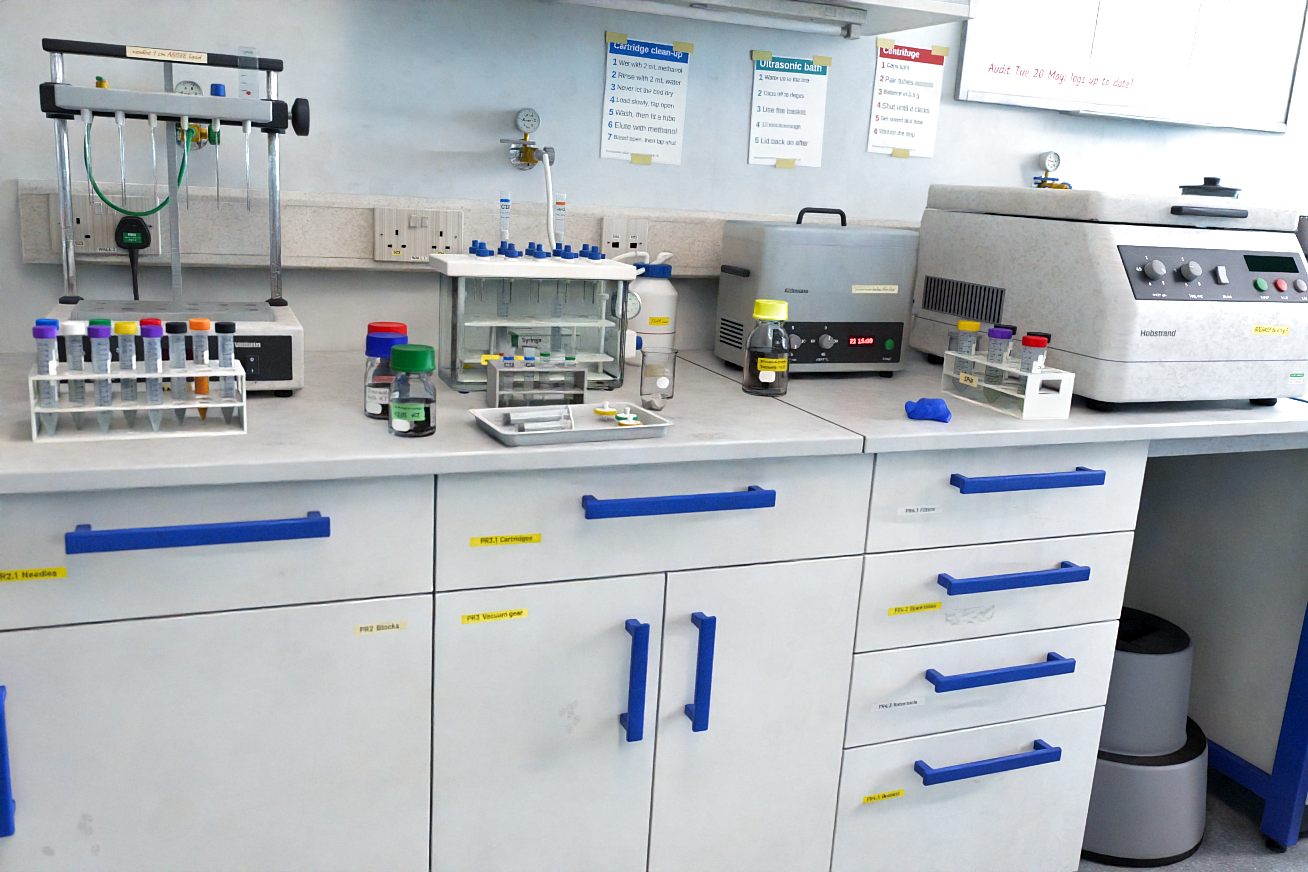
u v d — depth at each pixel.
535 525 1.320
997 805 1.735
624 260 1.926
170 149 1.528
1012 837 1.766
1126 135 2.363
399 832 1.347
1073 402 1.769
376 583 1.262
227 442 1.216
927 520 1.547
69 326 1.184
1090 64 2.268
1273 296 1.746
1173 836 2.062
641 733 1.400
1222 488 2.258
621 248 1.919
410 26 1.763
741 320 1.820
